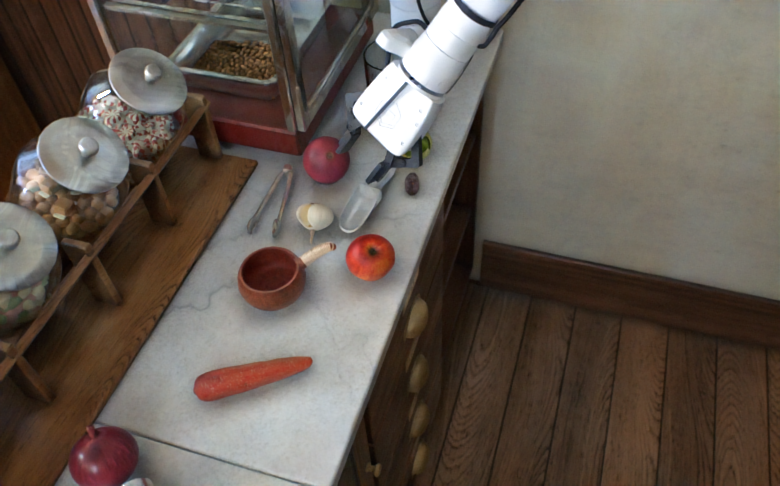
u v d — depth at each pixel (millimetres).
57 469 884
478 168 1809
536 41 1530
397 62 974
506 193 1894
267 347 1006
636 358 2010
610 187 1772
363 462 1110
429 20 1267
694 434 1857
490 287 2188
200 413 941
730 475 1783
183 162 1246
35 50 2020
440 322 1570
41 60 2044
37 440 910
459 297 2031
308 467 888
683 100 1531
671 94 1529
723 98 1499
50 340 1010
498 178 1862
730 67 1443
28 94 2178
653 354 2017
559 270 2033
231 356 998
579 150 1714
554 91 1611
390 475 1347
